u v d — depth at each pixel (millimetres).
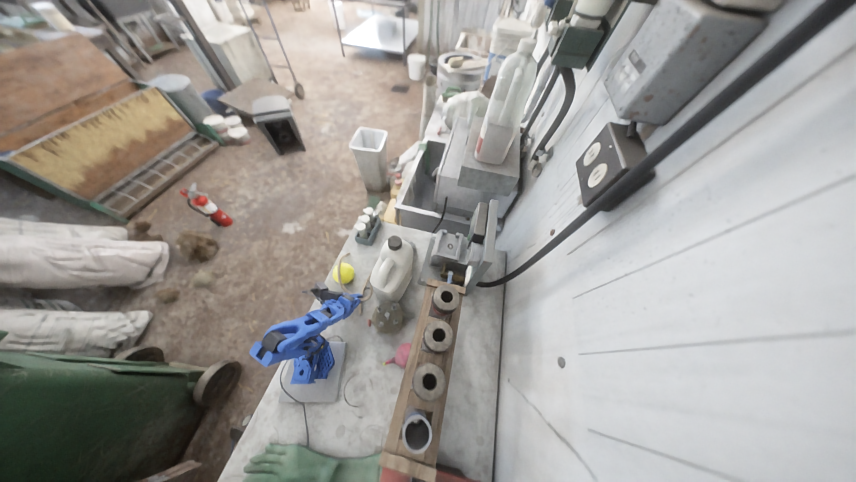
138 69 3375
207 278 1660
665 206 263
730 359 177
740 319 177
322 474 476
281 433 524
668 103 269
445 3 3347
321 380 571
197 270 1728
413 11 5001
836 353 133
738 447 162
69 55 1745
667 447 203
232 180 2256
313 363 540
